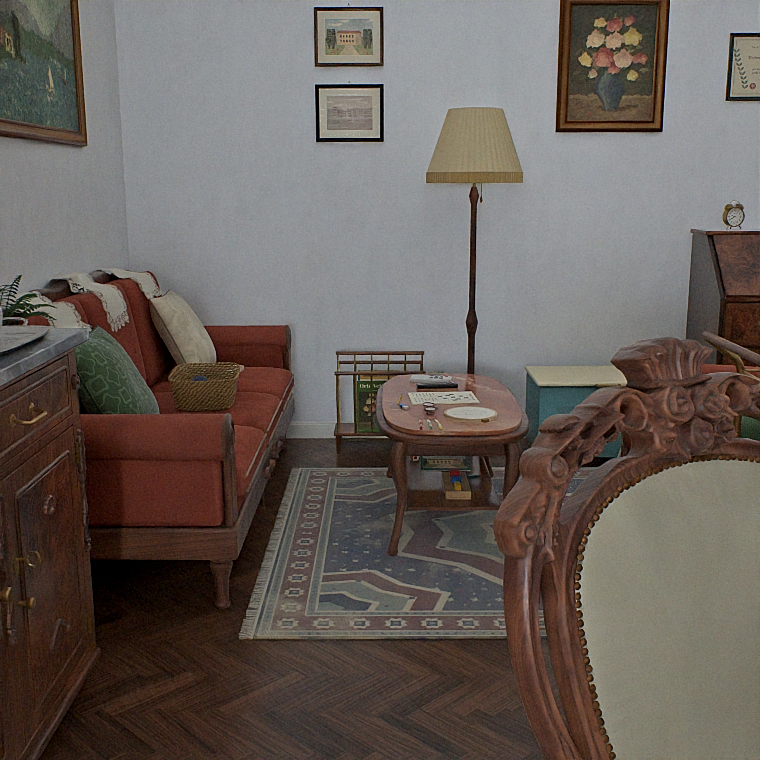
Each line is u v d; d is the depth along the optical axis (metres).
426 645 2.571
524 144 4.383
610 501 0.989
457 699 2.301
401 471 3.123
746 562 1.053
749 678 1.045
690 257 4.489
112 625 2.694
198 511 2.694
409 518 3.532
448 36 4.284
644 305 4.538
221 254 4.497
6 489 1.802
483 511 3.605
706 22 4.267
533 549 0.919
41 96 3.336
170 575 3.038
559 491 0.950
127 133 4.381
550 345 4.582
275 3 4.258
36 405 1.949
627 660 0.970
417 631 2.640
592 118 4.351
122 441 2.624
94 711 2.254
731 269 4.129
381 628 2.658
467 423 3.141
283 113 4.359
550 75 4.318
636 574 0.981
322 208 4.449
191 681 2.389
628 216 4.450
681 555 1.012
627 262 4.496
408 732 2.163
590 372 4.325
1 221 2.997
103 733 2.163
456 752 2.086
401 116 4.359
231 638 2.614
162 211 4.455
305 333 4.575
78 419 2.230
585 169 4.406
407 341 4.581
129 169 4.415
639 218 4.452
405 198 4.437
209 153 4.398
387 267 4.506
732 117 4.353
